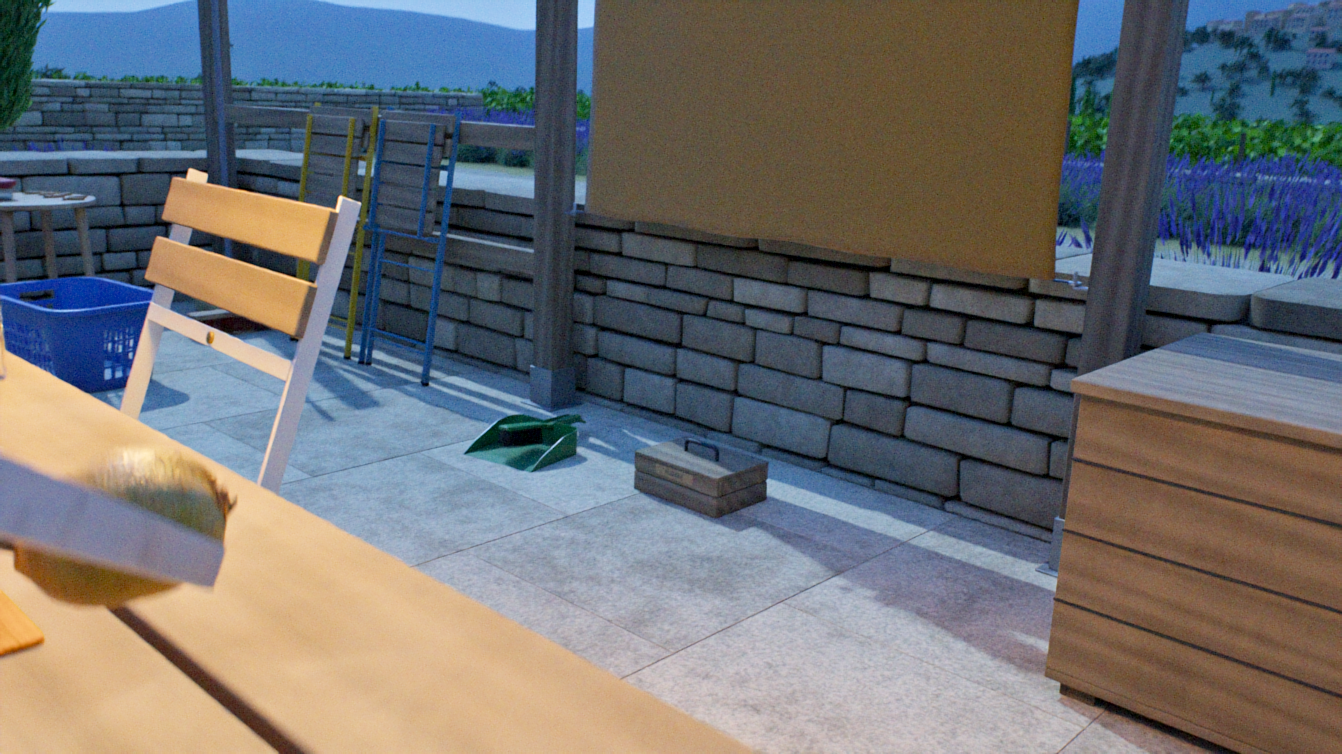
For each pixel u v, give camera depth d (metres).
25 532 0.252
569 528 2.496
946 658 1.975
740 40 2.771
